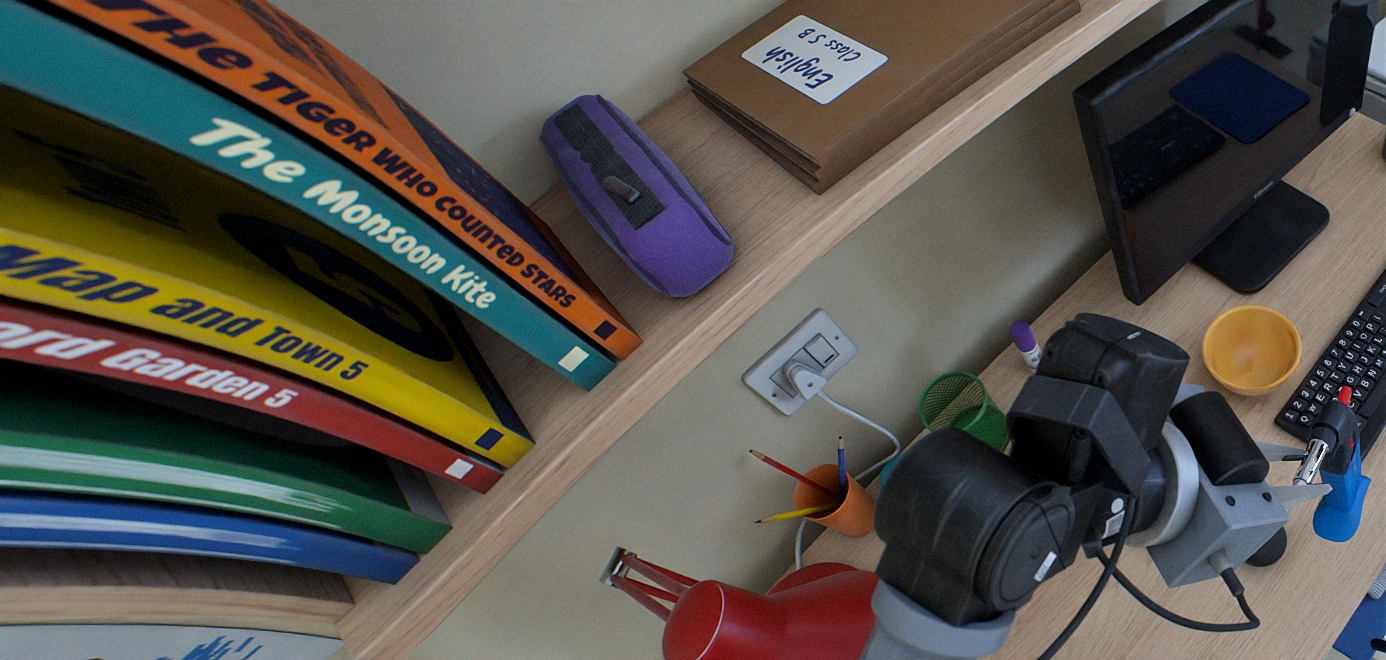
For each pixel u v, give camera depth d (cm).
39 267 17.3
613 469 56.6
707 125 43.9
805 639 36.9
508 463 31.3
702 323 36.2
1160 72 62.7
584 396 33.8
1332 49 86.0
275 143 18.8
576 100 37.6
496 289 27.2
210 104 17.6
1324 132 98.9
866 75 42.3
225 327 19.9
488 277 26.6
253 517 22.9
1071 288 97.6
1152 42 62.3
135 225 19.7
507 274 29.0
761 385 66.3
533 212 38.3
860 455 86.0
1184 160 74.7
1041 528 25.9
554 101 38.9
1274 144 88.9
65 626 31.6
